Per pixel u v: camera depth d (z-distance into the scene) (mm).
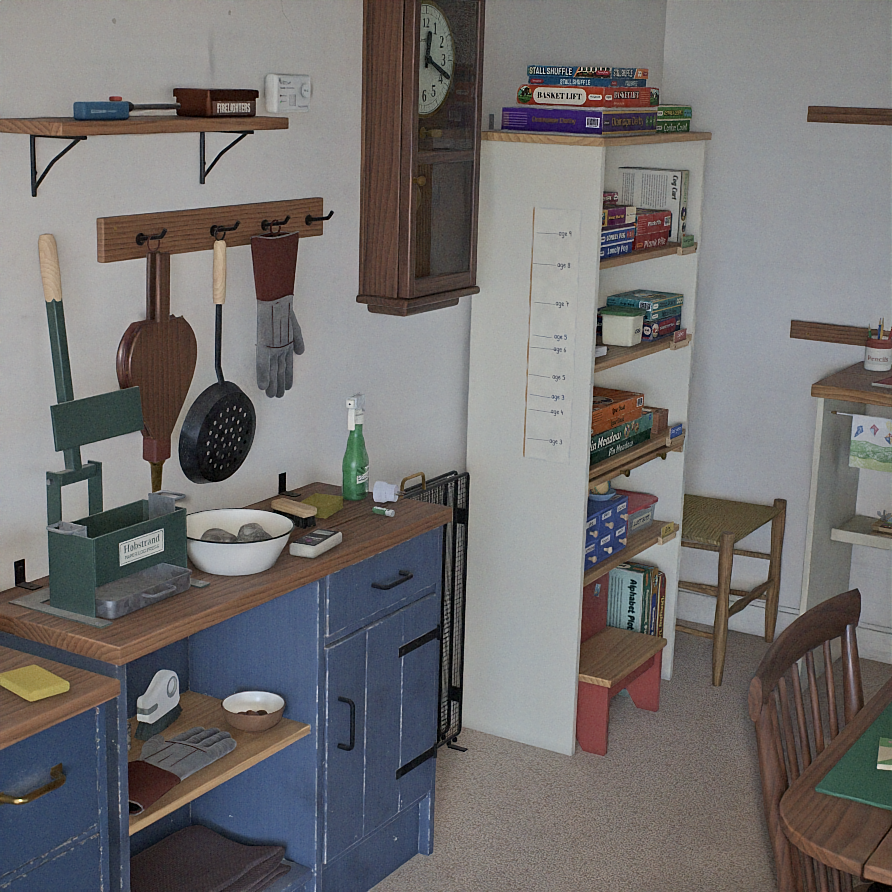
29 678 2375
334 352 3511
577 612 3962
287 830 3141
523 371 3914
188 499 3149
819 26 4521
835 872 2452
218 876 3003
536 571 4002
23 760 2297
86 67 2740
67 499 2854
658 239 4129
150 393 2897
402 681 3295
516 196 3834
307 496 3396
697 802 3816
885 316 4577
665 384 4406
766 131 4658
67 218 2753
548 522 3957
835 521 4544
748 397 4841
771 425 4820
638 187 4265
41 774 2334
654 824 3698
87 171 2778
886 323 4580
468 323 4002
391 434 3765
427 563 3312
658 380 4415
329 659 3043
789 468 4815
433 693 3416
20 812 2308
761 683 2162
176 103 2803
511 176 3830
